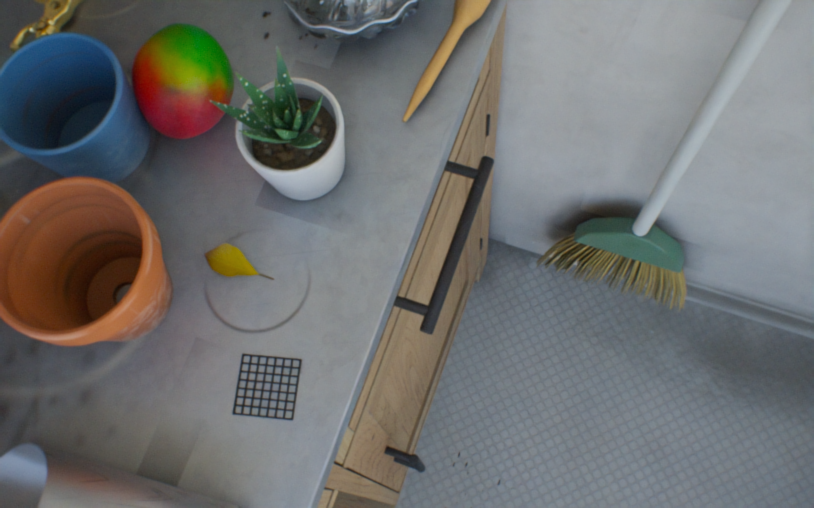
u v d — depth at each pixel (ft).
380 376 2.257
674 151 2.800
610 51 2.642
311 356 1.754
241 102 1.963
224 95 1.771
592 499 4.237
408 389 3.197
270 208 1.870
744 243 3.608
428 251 2.431
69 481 1.525
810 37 2.258
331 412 1.713
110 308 1.806
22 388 1.786
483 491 4.294
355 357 1.745
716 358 4.407
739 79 2.265
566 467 4.297
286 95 1.665
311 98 1.779
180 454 1.712
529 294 4.604
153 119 1.803
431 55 1.959
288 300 1.798
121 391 1.765
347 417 1.739
